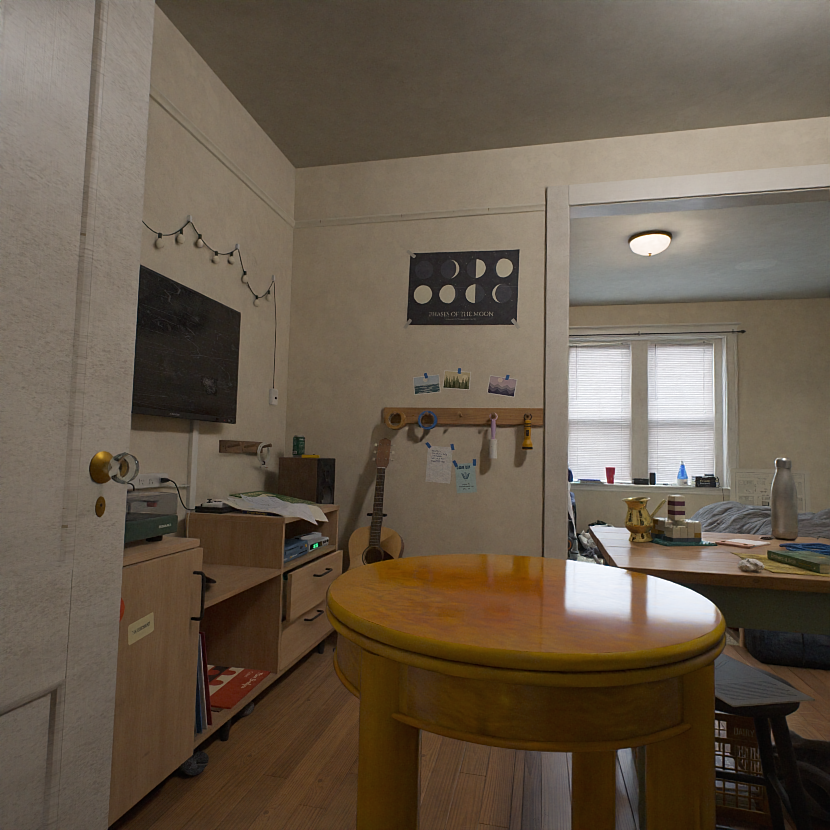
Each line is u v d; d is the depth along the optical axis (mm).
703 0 2067
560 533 2868
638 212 3030
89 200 960
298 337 3291
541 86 2569
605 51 2338
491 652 671
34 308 869
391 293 3181
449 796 1594
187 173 2344
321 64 2458
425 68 2468
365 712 756
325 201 3312
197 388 2281
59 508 915
